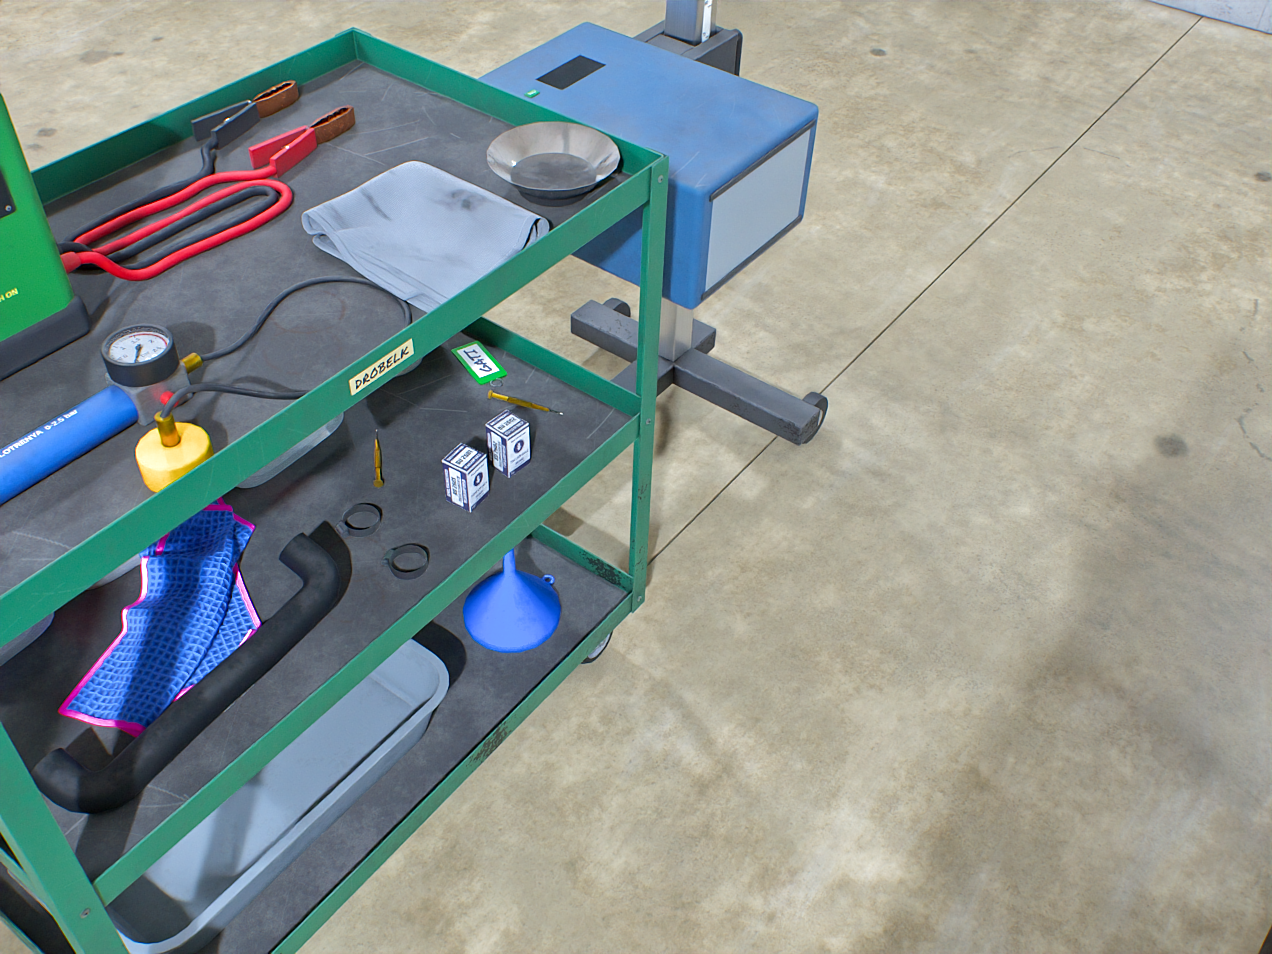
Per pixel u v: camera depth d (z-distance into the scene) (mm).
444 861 1737
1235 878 1758
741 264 1797
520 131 1423
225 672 1306
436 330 1188
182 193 1356
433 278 1261
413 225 1330
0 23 3571
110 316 1212
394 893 1700
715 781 1842
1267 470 2373
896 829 1794
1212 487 2335
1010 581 2148
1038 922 1700
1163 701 1974
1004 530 2237
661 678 1975
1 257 1079
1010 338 2650
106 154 1386
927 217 2989
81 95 3287
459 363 1757
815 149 3209
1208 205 3063
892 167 3154
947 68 3564
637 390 1656
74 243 1197
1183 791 1857
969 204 3037
